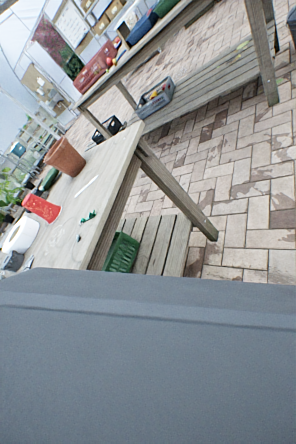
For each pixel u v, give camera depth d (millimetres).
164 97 1881
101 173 636
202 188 1413
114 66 1468
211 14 3139
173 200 863
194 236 1253
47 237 662
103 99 5332
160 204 1624
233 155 1380
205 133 1709
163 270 984
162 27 1144
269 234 974
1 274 750
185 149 1779
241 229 1078
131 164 648
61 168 754
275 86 1268
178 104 1777
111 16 3708
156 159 735
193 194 1440
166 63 3371
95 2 3553
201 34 2980
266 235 981
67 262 489
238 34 2224
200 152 1625
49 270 61
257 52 1145
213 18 2991
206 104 1927
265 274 902
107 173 605
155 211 1621
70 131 6177
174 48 3503
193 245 1224
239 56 1514
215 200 1286
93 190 609
